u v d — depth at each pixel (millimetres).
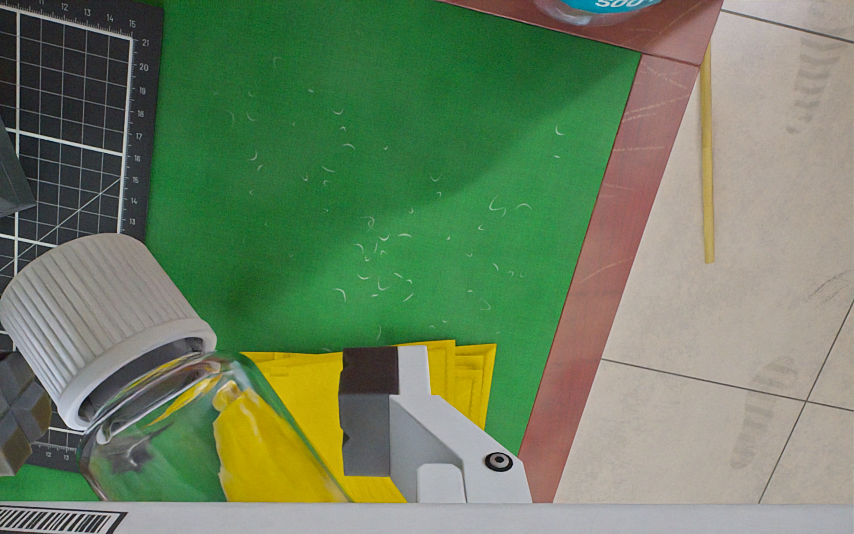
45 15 269
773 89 1018
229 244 305
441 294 315
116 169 290
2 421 105
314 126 288
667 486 1259
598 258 311
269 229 303
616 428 1214
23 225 297
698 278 1118
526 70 282
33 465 342
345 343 323
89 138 285
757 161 1054
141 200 295
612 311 320
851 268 1118
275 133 288
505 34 277
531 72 282
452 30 276
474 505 62
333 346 323
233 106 284
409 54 279
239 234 303
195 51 277
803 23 987
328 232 304
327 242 305
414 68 281
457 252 308
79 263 96
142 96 280
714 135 1039
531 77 283
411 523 59
